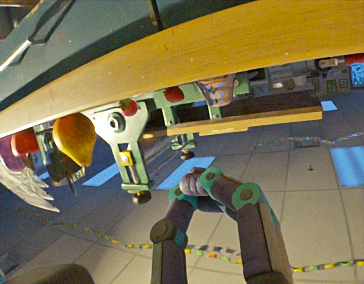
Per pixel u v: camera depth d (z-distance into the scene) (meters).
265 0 0.124
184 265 0.111
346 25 0.106
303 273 1.343
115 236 2.406
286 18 0.122
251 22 0.133
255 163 3.321
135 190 0.787
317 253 1.458
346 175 2.275
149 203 2.982
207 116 0.693
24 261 2.169
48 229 2.830
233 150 4.076
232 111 0.674
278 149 3.571
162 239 0.121
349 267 1.224
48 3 0.254
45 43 0.280
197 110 0.855
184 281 0.102
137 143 0.732
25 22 0.289
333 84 6.368
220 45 0.149
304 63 6.598
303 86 6.886
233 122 0.617
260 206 0.093
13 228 3.035
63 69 0.280
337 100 5.602
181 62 0.166
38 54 0.296
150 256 1.976
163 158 4.636
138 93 0.196
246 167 3.270
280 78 7.089
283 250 0.092
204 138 5.293
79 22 0.241
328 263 1.333
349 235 1.485
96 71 0.208
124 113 0.270
